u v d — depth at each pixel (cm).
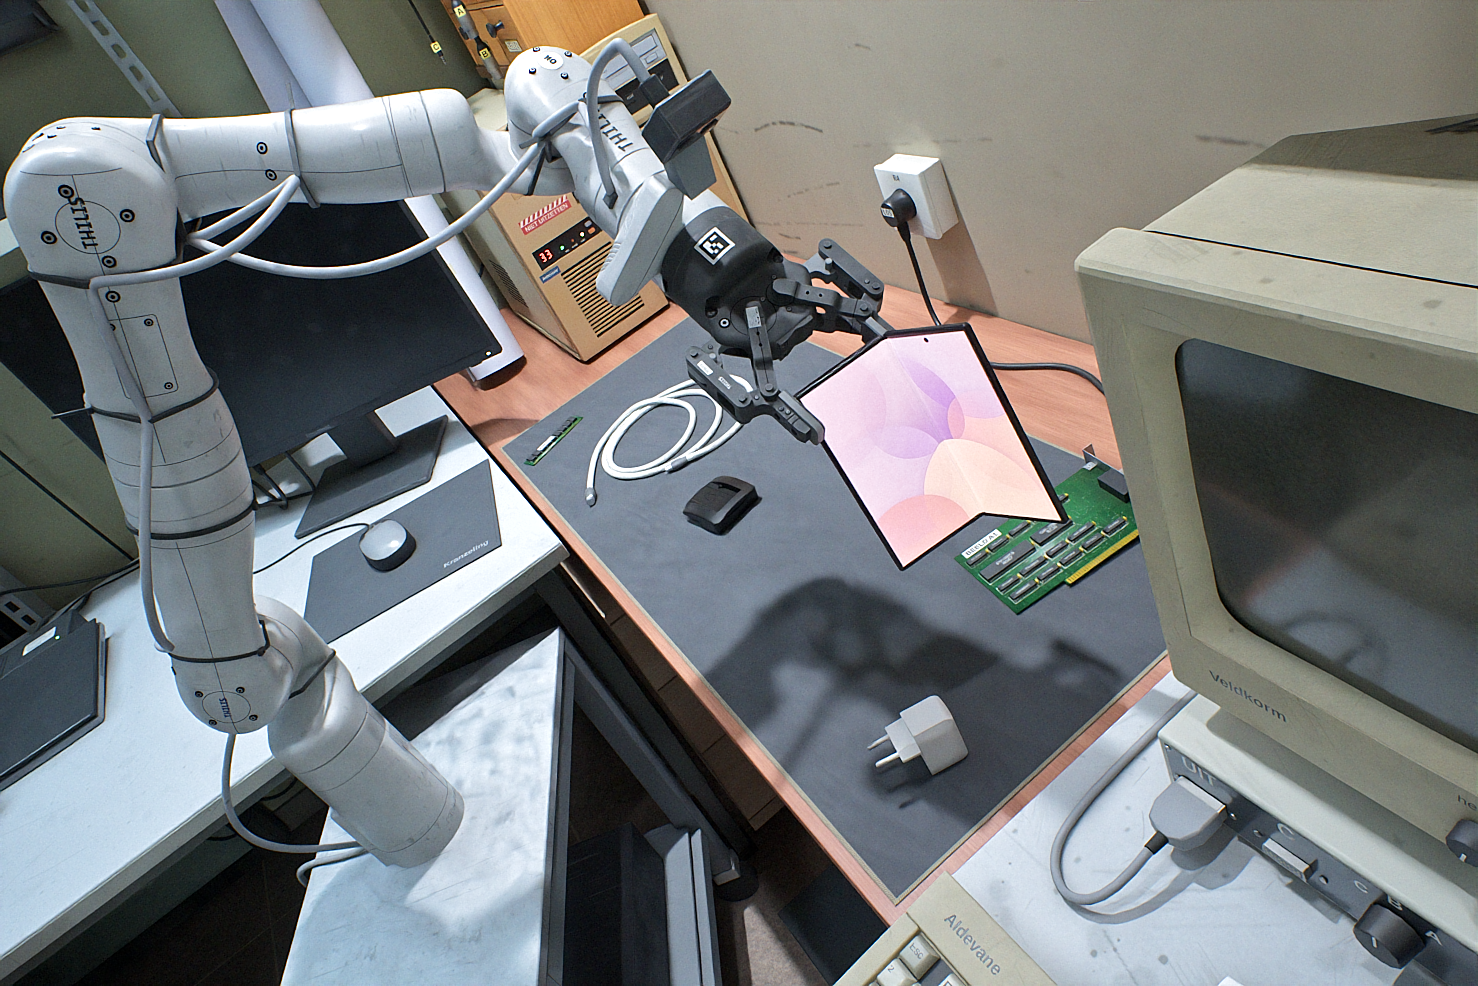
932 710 72.2
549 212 145.7
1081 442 95.1
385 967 92.9
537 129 68.4
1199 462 44.7
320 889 104.5
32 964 109.6
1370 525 37.8
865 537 97.6
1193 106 76.8
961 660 81.1
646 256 64.5
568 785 106.7
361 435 153.3
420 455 150.8
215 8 157.6
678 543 110.2
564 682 116.8
